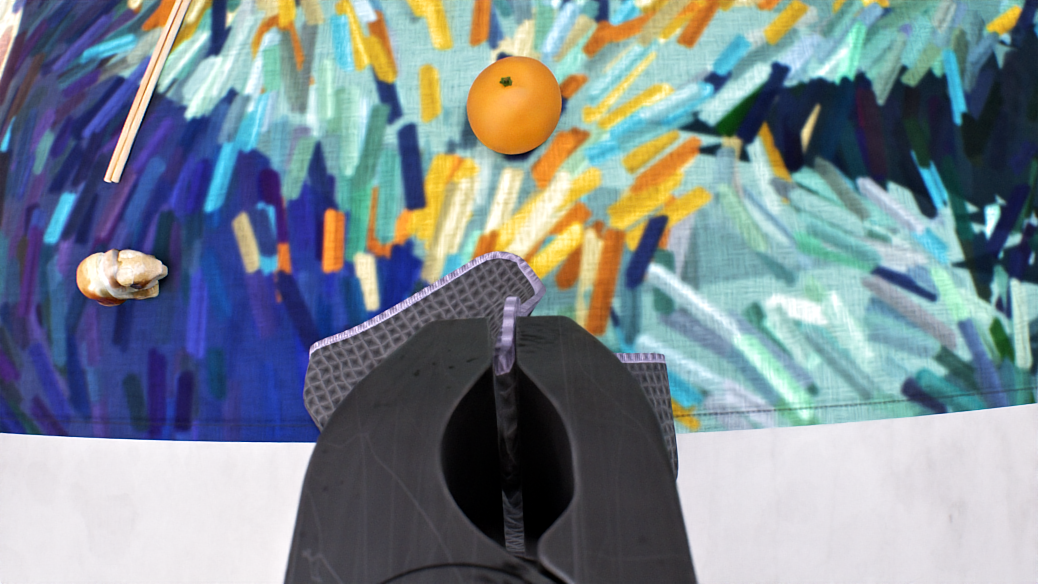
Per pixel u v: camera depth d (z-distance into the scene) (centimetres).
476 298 39.4
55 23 46.2
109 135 43.6
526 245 40.6
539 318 18.4
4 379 40.1
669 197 41.0
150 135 43.4
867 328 38.7
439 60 43.6
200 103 43.8
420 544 11.8
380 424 14.3
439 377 15.8
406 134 42.5
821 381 38.2
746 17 43.6
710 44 43.2
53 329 40.7
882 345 38.4
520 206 41.2
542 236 40.7
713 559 36.4
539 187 41.4
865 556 35.9
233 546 37.5
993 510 36.0
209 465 38.6
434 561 11.5
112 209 42.3
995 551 35.4
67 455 39.0
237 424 38.9
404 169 42.0
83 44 45.5
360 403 14.9
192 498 38.2
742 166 41.2
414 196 41.6
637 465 13.0
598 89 42.7
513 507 22.3
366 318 40.0
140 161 43.0
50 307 41.0
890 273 39.4
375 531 12.0
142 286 39.3
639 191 41.1
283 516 37.8
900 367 38.1
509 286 38.9
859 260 39.6
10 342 40.6
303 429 38.7
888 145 41.2
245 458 38.6
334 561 11.5
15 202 42.9
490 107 37.7
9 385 40.0
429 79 43.3
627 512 12.2
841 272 39.5
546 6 44.2
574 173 41.5
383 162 42.2
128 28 45.6
